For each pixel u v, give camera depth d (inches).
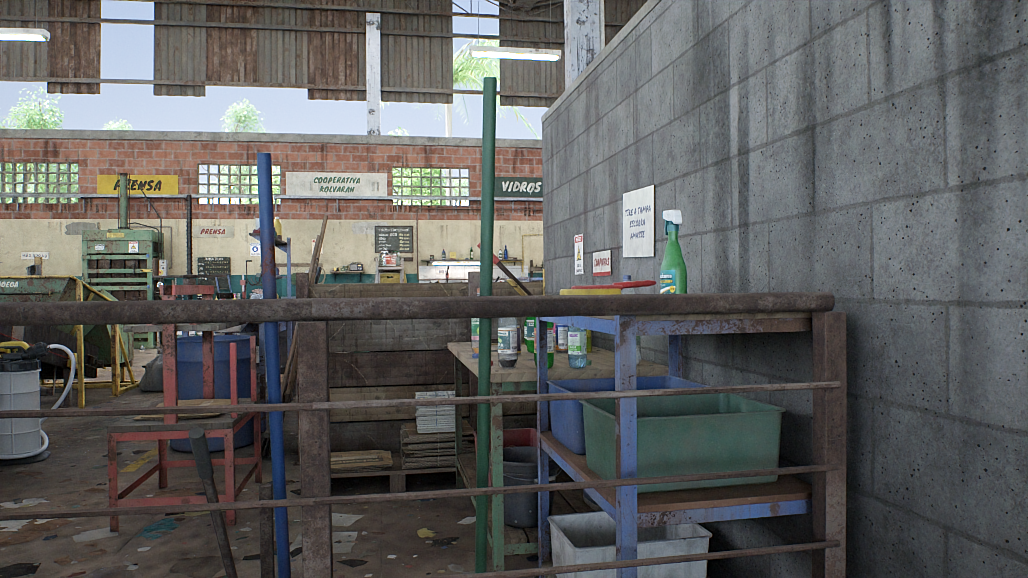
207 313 48.52
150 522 123.45
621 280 116.97
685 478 54.26
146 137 536.99
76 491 142.10
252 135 551.58
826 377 57.13
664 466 61.45
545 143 170.40
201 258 544.26
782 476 66.02
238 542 113.76
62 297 240.08
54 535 115.94
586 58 415.35
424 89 585.34
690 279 90.50
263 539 89.98
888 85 54.04
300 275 166.47
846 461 59.73
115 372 272.96
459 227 582.52
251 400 144.68
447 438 145.09
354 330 171.55
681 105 92.43
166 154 540.80
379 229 569.73
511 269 590.26
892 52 53.49
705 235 86.08
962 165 47.06
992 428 44.85
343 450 171.14
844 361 57.40
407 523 123.06
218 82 555.21
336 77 576.62
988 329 45.14
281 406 48.69
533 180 593.98
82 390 241.68
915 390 51.69
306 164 560.37
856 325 58.34
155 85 550.48
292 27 565.52
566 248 152.02
